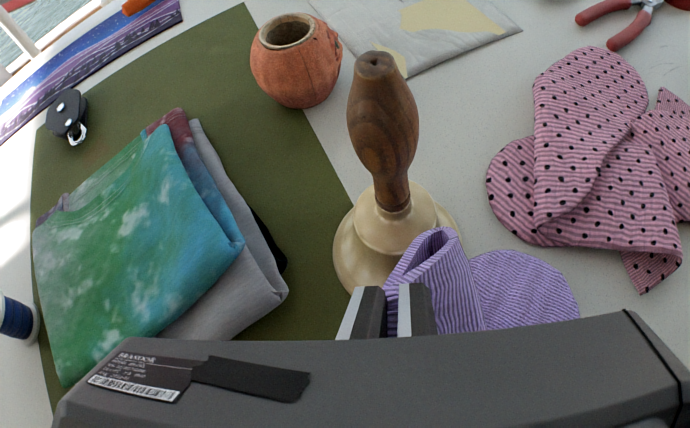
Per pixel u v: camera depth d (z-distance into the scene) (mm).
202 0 426
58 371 225
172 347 64
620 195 234
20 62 1652
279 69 273
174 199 258
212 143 325
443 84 311
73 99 366
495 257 240
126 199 298
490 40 322
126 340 67
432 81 314
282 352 60
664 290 215
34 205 342
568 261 239
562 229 239
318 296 258
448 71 316
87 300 256
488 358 52
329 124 312
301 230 279
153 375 55
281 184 296
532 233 246
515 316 223
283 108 327
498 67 311
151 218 272
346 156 298
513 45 319
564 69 292
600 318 55
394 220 202
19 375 266
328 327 248
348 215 268
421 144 292
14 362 272
